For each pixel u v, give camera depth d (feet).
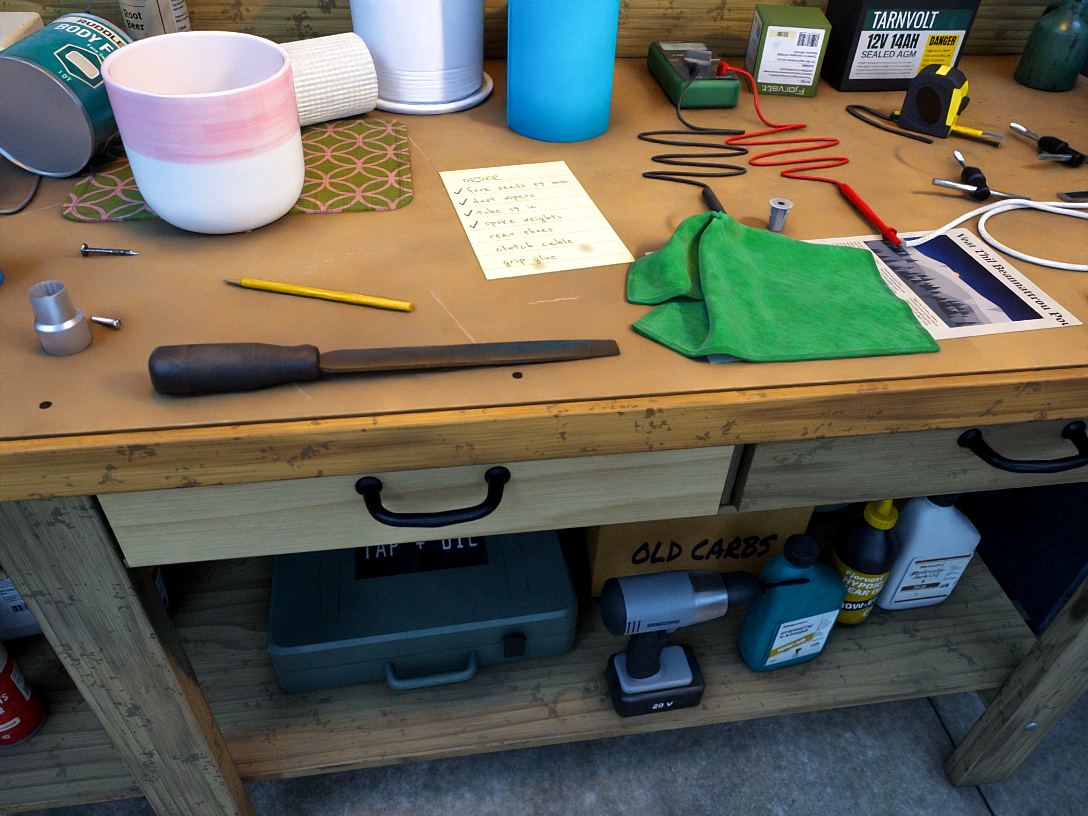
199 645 3.677
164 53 2.232
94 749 3.299
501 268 2.161
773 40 3.115
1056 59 3.329
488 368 1.837
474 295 2.062
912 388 1.847
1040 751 4.307
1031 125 3.110
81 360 1.801
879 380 1.875
